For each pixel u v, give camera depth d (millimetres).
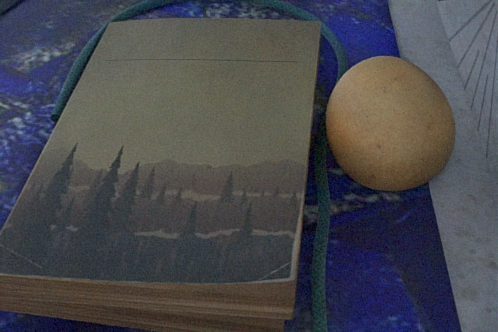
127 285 272
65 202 303
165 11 467
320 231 326
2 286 279
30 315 294
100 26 451
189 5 473
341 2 484
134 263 277
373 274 316
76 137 334
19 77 409
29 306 291
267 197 299
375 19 470
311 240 329
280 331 282
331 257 322
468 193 360
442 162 335
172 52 381
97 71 374
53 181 313
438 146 329
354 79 334
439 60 444
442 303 306
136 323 289
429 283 314
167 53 381
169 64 373
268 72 364
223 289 270
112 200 303
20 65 417
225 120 337
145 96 354
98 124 340
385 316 300
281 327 281
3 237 289
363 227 336
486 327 302
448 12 462
